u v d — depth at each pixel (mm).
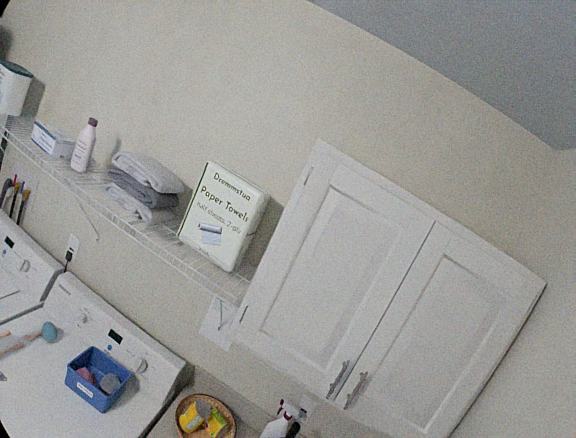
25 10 1293
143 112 1230
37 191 1367
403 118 1071
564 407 543
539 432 576
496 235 1057
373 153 1100
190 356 1308
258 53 1130
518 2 540
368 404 859
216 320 1268
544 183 986
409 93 1059
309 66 1105
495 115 1016
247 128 1166
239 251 1019
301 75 1113
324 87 1104
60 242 1370
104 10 1216
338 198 820
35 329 1073
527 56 671
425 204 798
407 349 826
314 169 816
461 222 1073
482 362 793
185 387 1283
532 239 932
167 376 1146
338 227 823
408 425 846
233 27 1135
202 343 1291
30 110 1332
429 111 1054
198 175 1217
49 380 941
